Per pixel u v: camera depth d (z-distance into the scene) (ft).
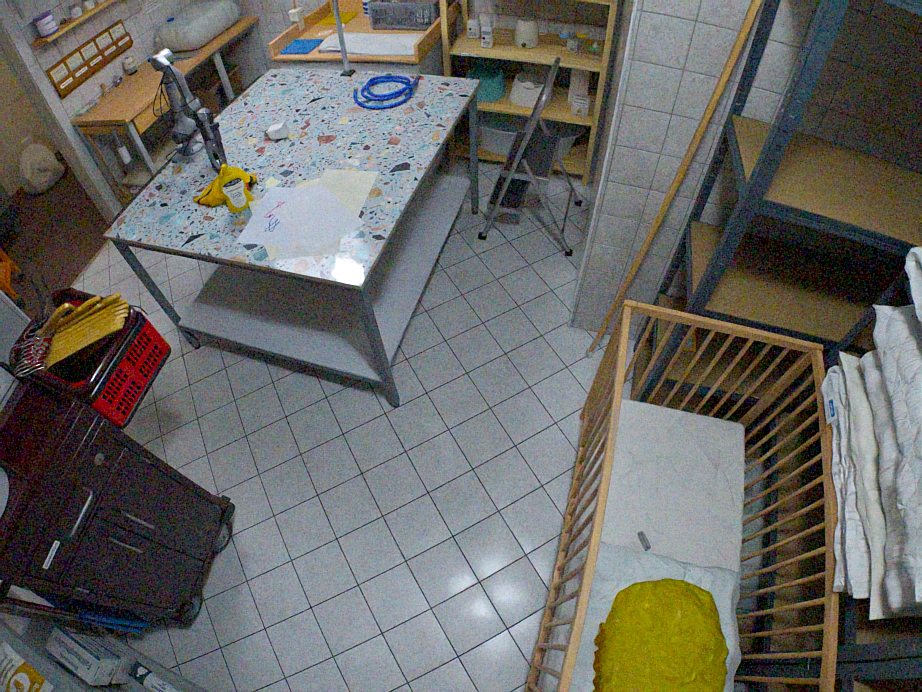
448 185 8.553
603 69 7.453
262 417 6.917
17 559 2.607
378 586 5.565
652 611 3.824
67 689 2.817
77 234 9.666
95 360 4.203
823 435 3.760
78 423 3.142
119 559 3.700
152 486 4.088
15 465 3.059
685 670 3.463
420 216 8.105
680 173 4.523
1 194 9.005
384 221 5.176
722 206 5.036
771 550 4.446
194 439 6.722
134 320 3.714
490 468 6.405
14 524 2.610
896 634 2.645
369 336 5.488
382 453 6.571
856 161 3.666
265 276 7.484
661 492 5.183
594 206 5.960
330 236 5.074
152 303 8.281
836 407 3.663
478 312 7.866
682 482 5.223
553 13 8.084
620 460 5.424
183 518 4.611
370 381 6.475
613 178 5.221
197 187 5.776
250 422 6.873
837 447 3.537
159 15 8.556
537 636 5.168
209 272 8.643
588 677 3.702
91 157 8.125
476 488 6.255
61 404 3.380
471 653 5.087
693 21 3.559
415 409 6.935
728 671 3.668
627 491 5.222
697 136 4.153
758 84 3.794
